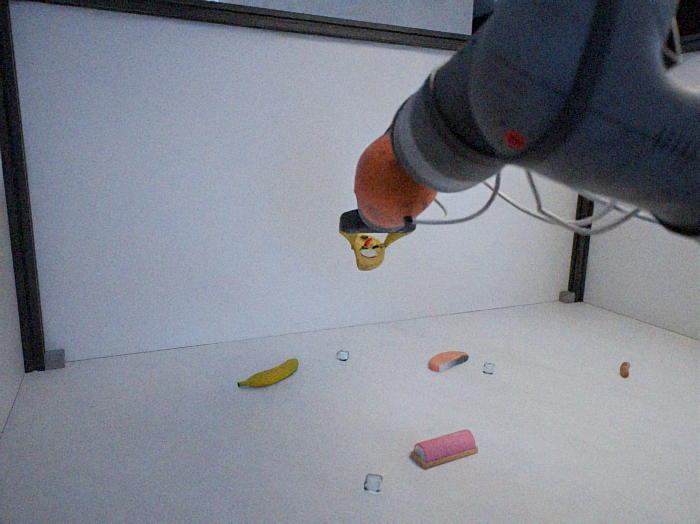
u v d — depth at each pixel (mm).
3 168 1133
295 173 1436
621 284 1776
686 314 1580
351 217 977
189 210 1343
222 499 803
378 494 823
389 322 1644
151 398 1118
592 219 607
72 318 1282
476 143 557
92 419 1029
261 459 908
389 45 1475
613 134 385
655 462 929
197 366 1284
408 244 1626
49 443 944
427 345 1457
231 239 1400
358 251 1110
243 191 1389
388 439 979
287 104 1391
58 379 1199
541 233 1835
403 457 923
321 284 1532
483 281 1773
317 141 1444
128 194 1278
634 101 380
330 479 857
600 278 1851
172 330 1384
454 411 1090
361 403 1115
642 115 383
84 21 1175
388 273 1617
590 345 1487
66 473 860
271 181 1414
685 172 406
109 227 1275
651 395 1187
